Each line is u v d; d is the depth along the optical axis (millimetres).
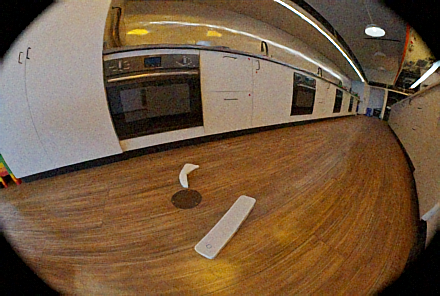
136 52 535
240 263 251
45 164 465
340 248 215
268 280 180
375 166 609
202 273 218
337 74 2878
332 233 286
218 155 917
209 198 537
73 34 230
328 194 481
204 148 1033
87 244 224
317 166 718
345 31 1570
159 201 509
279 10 818
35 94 278
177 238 341
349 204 389
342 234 265
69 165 627
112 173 690
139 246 286
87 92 498
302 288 123
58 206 336
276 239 322
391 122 1859
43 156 444
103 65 484
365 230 235
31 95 259
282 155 884
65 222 271
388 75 2741
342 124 1932
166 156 916
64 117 473
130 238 309
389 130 1804
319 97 1614
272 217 418
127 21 635
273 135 1292
